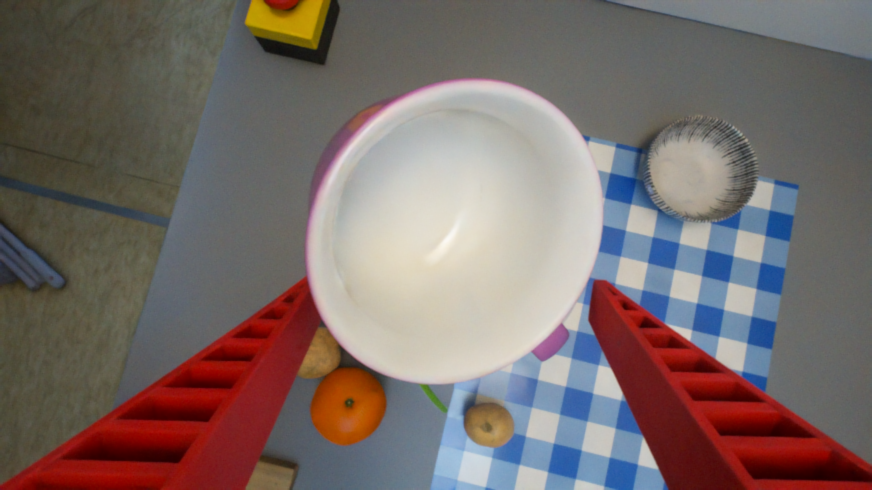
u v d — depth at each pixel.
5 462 1.189
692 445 0.091
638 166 0.498
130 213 1.256
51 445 1.193
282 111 0.507
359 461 0.467
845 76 0.509
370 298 0.169
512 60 0.512
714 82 0.509
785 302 0.483
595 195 0.145
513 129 0.148
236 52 0.515
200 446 0.082
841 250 0.488
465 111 0.157
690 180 0.491
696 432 0.090
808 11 0.465
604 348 0.143
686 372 0.105
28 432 1.197
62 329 1.225
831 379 0.474
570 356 0.477
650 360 0.111
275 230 0.493
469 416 0.433
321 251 0.122
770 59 0.511
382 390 0.450
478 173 0.194
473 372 0.151
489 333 0.161
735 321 0.480
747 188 0.457
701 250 0.488
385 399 0.449
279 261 0.490
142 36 1.312
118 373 1.212
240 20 0.519
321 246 0.122
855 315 0.481
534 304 0.161
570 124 0.134
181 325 0.483
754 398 0.099
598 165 0.498
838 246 0.489
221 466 0.088
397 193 0.190
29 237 1.252
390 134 0.180
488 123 0.161
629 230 0.491
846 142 0.501
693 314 0.481
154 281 0.488
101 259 1.244
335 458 0.468
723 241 0.489
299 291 0.143
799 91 0.507
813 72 0.509
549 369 0.476
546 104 0.129
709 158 0.489
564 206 0.155
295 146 0.503
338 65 0.513
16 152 1.277
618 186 0.496
